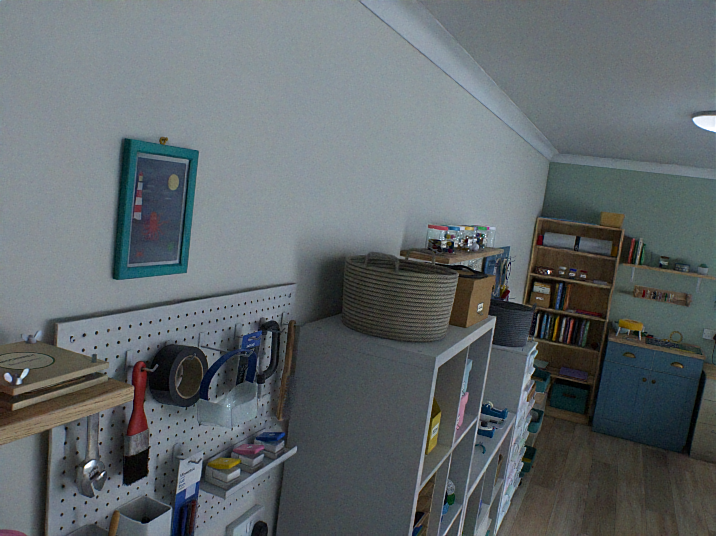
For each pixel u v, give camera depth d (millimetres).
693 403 5031
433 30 2146
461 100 2781
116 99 987
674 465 4849
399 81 2071
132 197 1034
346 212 1866
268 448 1483
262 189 1425
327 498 1676
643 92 2712
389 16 1877
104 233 1014
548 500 3987
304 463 1699
